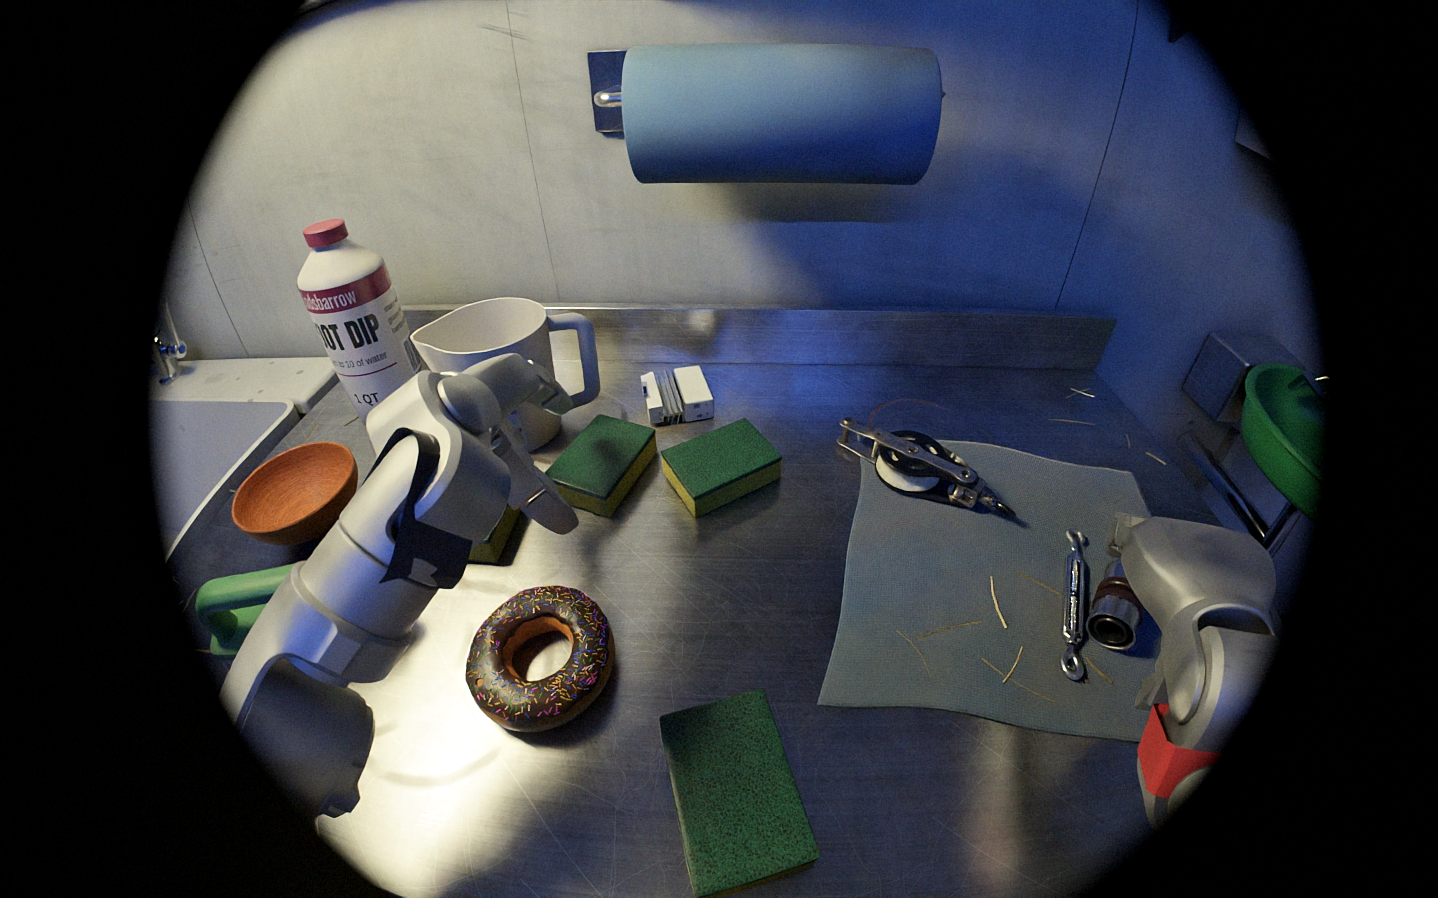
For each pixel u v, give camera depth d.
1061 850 0.260
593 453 0.499
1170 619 0.239
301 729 0.184
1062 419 0.590
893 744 0.320
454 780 0.297
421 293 0.664
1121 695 0.334
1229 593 0.223
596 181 0.577
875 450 0.530
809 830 0.258
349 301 0.489
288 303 0.672
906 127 0.400
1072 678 0.343
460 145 0.551
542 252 0.629
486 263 0.638
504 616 0.359
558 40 0.489
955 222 0.593
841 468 0.529
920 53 0.396
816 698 0.346
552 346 0.681
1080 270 0.620
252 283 0.652
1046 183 0.560
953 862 0.263
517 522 0.472
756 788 0.275
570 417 0.598
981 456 0.541
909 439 0.522
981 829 0.276
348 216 0.599
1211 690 0.180
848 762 0.312
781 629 0.389
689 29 0.484
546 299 0.667
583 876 0.260
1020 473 0.520
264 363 0.705
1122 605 0.354
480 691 0.317
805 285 0.647
